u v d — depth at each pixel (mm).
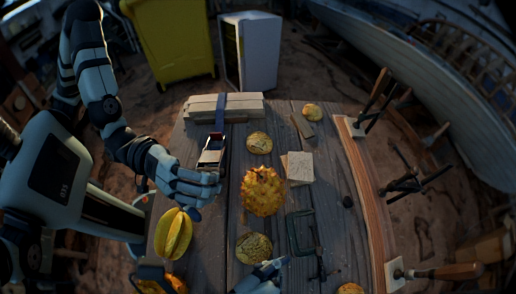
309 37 2526
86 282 682
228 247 302
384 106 347
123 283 763
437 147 1368
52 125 207
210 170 317
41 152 172
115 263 840
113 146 216
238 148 432
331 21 1859
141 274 98
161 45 1377
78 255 722
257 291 146
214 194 225
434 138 1128
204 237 313
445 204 964
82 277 696
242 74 1482
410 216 981
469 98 544
